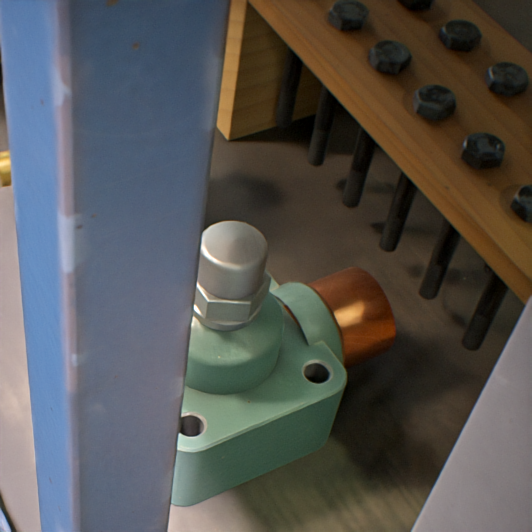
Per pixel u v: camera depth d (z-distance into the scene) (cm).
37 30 16.5
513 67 48.4
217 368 44.0
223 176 60.3
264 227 58.0
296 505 47.6
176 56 16.8
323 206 59.0
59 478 27.3
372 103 47.8
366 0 52.5
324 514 47.4
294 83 57.8
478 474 28.5
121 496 27.5
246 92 59.6
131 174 18.5
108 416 24.2
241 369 44.1
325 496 47.9
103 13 15.6
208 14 16.5
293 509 47.5
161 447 26.4
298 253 56.8
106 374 22.9
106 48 16.1
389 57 48.8
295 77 57.5
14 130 19.7
